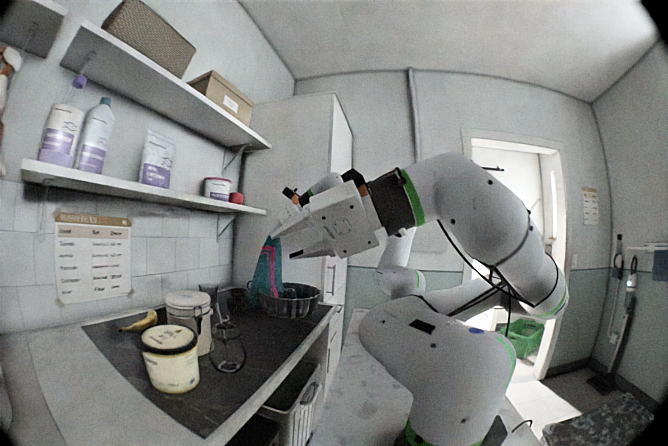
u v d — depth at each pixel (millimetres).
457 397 185
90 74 352
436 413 197
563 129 1189
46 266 308
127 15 289
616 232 903
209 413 278
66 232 385
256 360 498
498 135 1388
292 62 1650
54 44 182
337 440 284
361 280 1637
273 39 1359
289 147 1186
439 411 195
